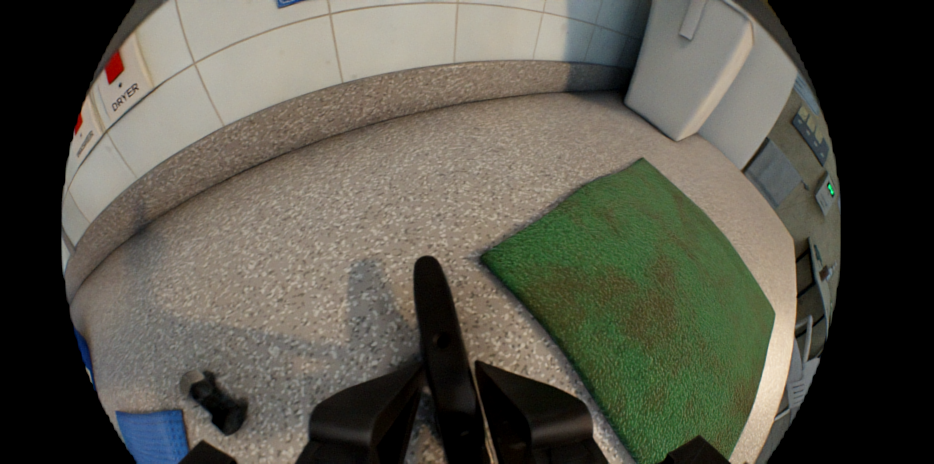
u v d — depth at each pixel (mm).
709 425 88
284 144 239
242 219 189
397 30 219
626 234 194
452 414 94
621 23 326
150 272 141
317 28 177
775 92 182
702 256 183
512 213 207
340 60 216
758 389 87
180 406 84
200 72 135
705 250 188
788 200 702
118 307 106
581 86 408
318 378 122
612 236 192
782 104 176
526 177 236
